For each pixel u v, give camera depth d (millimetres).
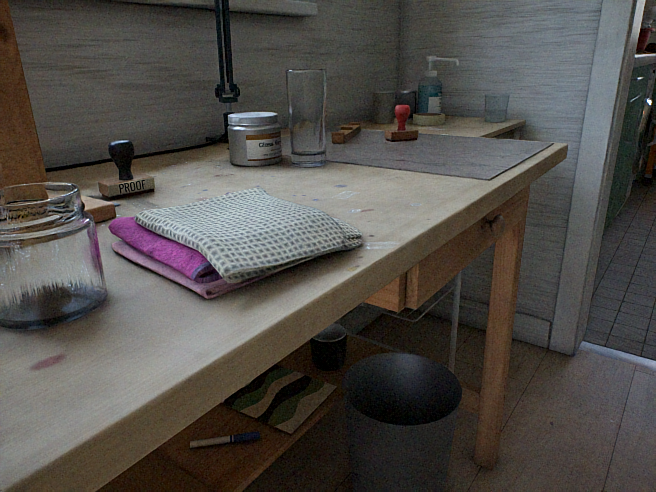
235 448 989
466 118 1551
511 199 883
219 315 342
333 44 1392
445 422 955
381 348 1317
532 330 1691
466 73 1584
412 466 968
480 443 1187
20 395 264
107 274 412
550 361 1612
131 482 900
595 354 1646
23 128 493
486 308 1767
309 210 459
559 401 1427
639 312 1906
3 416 249
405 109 993
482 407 1155
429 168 765
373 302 642
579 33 1378
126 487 890
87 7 842
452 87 1623
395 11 1620
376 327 1833
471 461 1222
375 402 1169
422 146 952
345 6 1404
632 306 1951
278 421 1051
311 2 1287
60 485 224
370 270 419
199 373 281
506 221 883
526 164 790
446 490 1142
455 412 982
